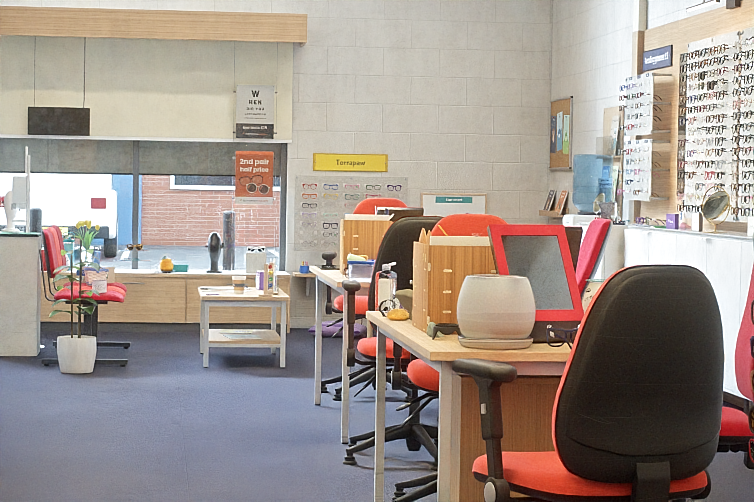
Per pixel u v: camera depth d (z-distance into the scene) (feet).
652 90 39.370
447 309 18.888
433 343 17.802
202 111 50.739
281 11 50.921
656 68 40.481
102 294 39.709
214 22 49.050
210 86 50.736
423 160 51.484
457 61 51.486
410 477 25.607
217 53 50.723
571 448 14.694
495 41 51.578
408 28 51.308
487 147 51.661
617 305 14.512
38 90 50.251
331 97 51.151
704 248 33.371
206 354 40.042
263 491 24.249
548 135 51.832
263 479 25.223
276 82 50.923
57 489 24.135
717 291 32.566
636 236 38.107
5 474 25.279
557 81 50.985
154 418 31.451
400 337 19.012
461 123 51.560
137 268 51.050
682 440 14.925
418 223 26.078
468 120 51.578
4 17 48.469
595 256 30.168
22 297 41.933
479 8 51.498
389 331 19.911
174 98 50.645
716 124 34.830
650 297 14.561
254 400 34.265
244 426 30.622
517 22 51.625
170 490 24.205
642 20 41.743
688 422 14.946
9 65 50.144
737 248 31.476
